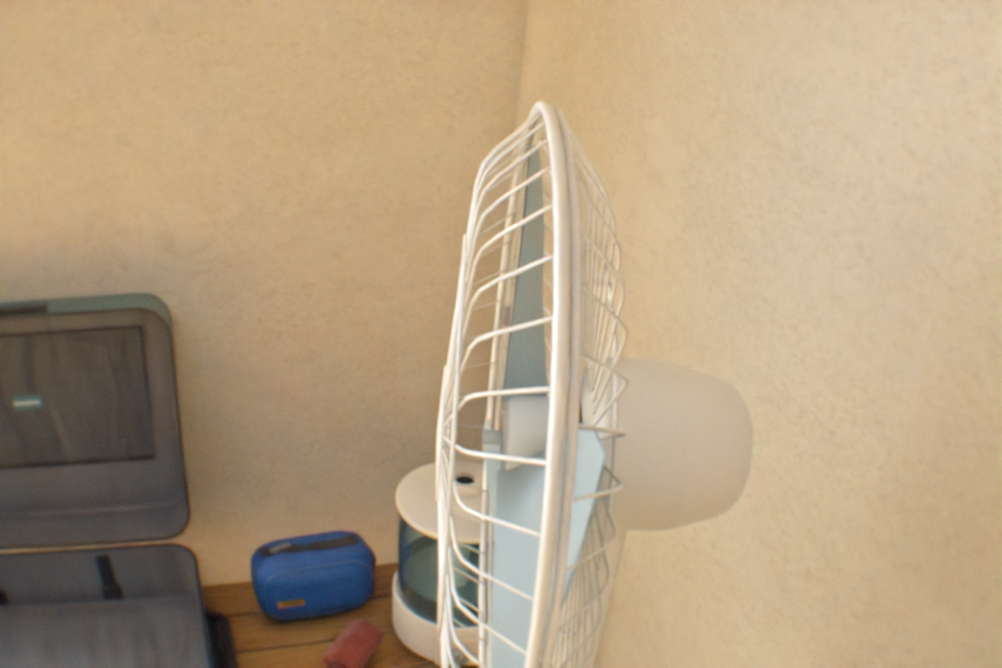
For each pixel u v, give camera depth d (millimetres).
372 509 1385
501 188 1232
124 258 1035
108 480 1087
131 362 1063
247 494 1271
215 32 961
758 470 725
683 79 790
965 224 487
